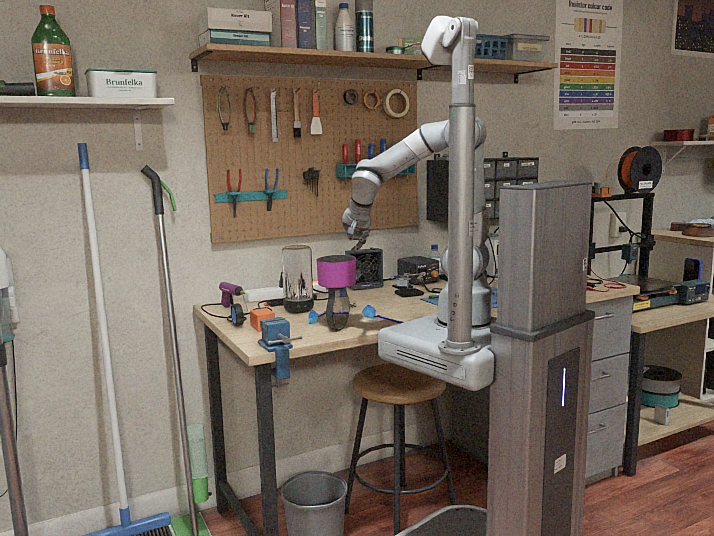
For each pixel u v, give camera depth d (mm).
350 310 2036
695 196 3350
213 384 2173
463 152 1232
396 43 2367
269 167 2185
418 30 2402
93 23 1881
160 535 1998
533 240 1225
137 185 2014
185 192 2089
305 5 1993
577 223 1327
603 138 2959
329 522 1894
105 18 1893
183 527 2154
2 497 1976
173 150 2049
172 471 2226
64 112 1883
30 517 2025
